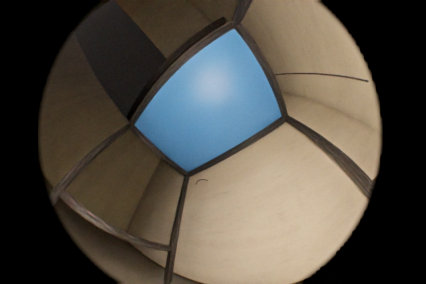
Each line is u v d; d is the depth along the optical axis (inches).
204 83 15.60
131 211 37.80
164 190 41.64
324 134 14.22
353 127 7.63
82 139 28.92
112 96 58.60
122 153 53.67
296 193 12.18
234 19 8.21
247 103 17.21
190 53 12.01
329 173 9.19
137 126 19.98
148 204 39.32
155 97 16.70
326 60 9.43
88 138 33.10
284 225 9.48
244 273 5.67
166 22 43.10
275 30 17.22
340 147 9.38
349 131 8.43
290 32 13.29
